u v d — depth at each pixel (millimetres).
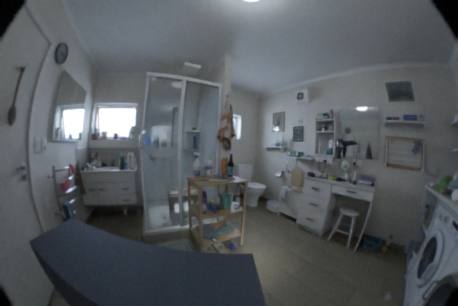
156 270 350
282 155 2650
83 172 1273
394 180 964
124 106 1938
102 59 1182
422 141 578
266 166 3034
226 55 1589
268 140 2965
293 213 2055
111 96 1695
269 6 726
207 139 2086
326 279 834
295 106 2319
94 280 210
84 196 1287
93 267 255
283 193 2178
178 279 333
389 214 972
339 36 822
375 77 1026
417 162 673
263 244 1530
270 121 2888
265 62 1711
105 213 1757
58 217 676
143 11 676
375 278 581
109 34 799
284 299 733
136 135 2024
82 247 312
